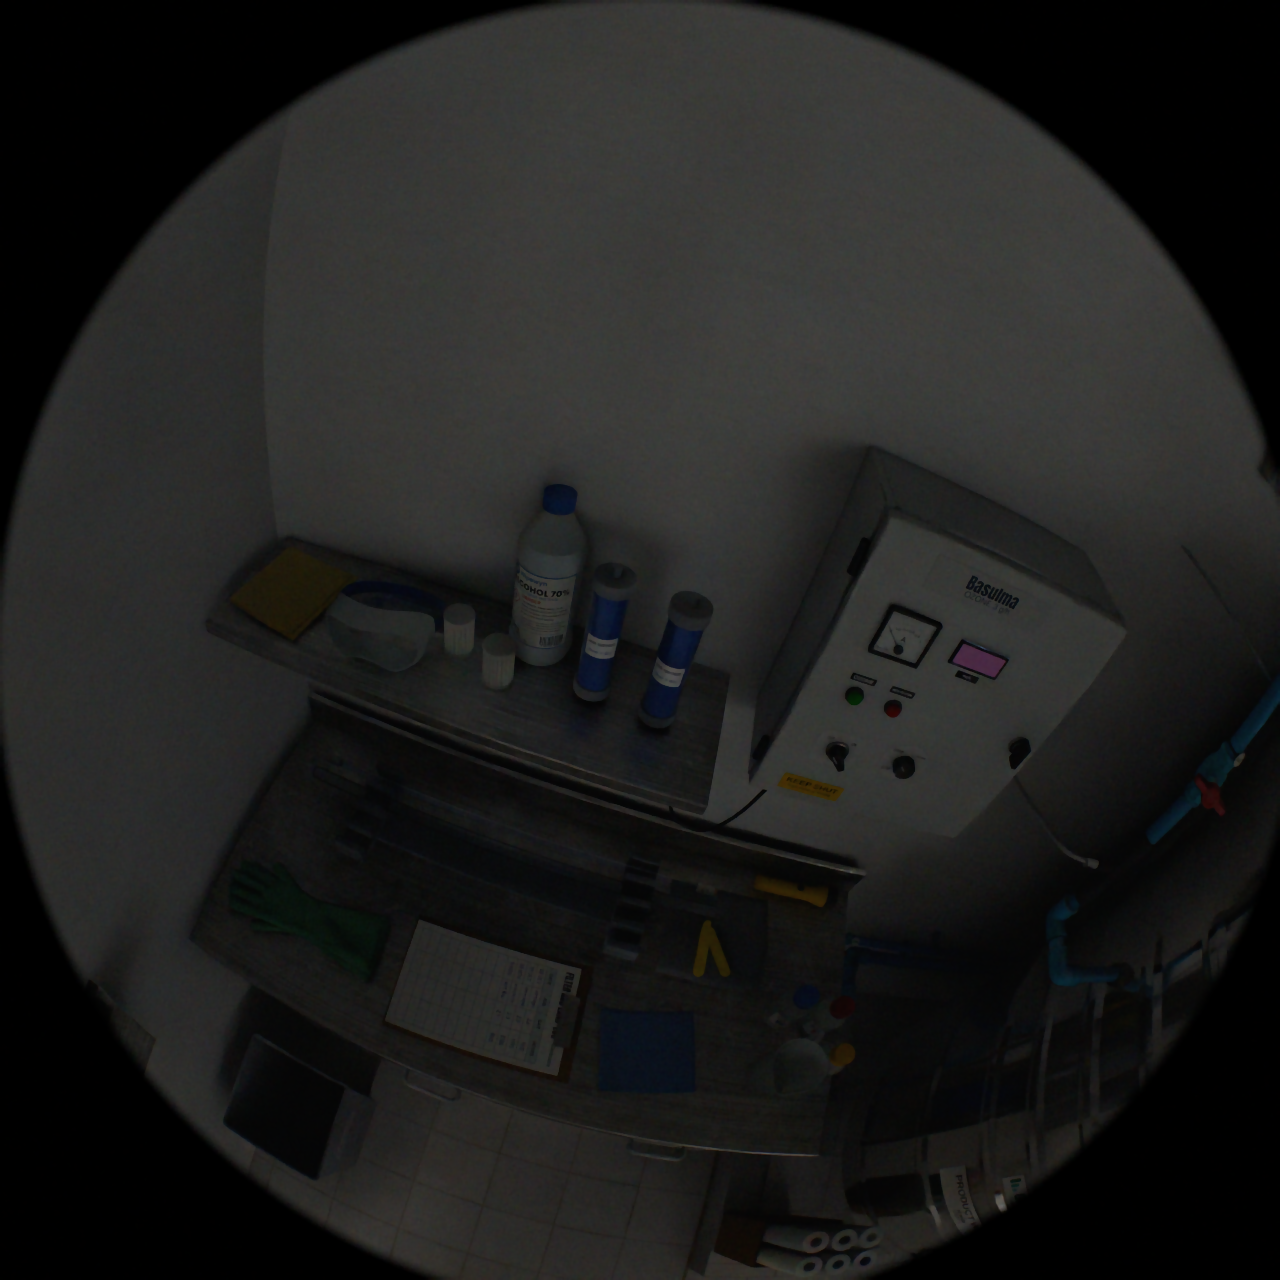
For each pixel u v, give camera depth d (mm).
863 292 524
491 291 601
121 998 538
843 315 548
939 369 556
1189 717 737
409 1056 760
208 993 843
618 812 1125
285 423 762
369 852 1005
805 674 670
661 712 767
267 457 807
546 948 971
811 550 746
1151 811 903
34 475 325
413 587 885
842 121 392
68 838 466
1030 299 464
